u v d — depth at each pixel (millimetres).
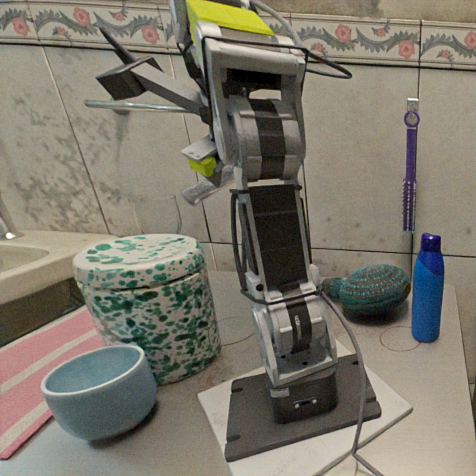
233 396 434
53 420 409
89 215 797
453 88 673
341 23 630
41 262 649
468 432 424
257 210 346
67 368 387
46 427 400
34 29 646
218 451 382
